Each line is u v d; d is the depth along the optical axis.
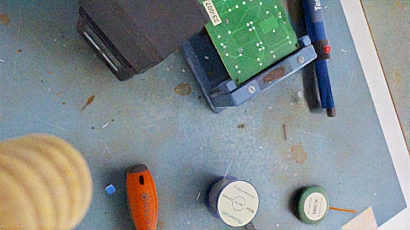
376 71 0.471
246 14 0.340
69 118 0.333
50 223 0.056
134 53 0.231
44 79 0.326
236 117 0.394
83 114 0.337
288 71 0.349
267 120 0.408
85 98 0.339
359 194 0.453
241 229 0.393
